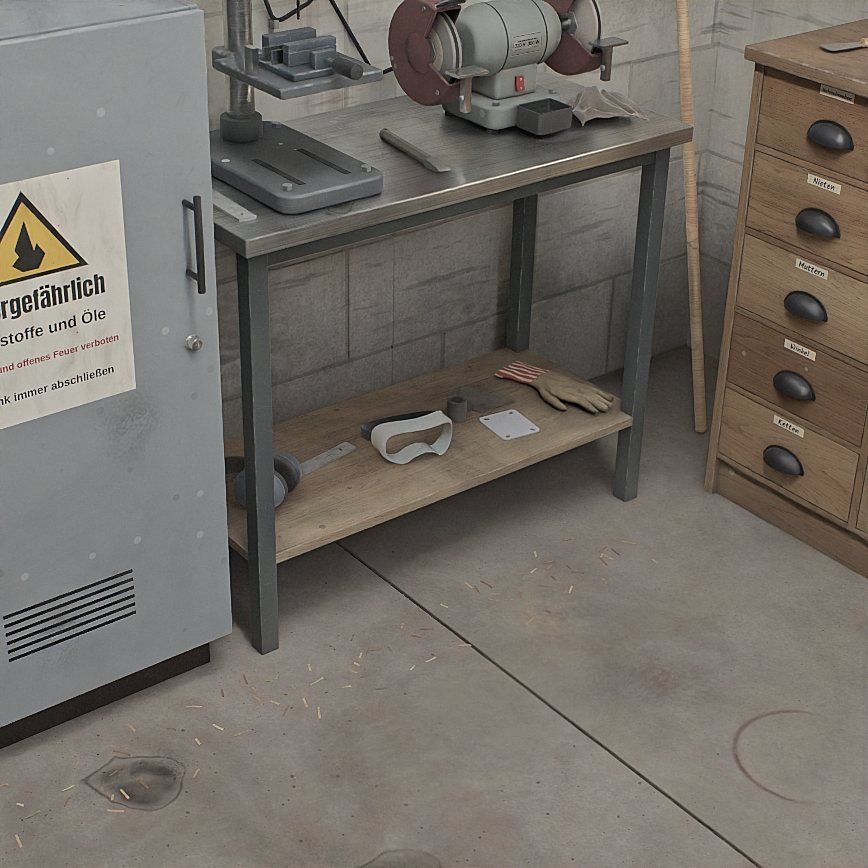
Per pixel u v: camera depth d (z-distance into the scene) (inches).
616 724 106.37
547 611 117.22
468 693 108.87
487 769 102.18
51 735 104.13
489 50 110.89
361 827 97.34
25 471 93.18
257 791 99.93
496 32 110.64
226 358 122.29
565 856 95.57
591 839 96.87
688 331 155.87
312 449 121.51
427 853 95.54
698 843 96.76
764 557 124.30
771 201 118.11
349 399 132.00
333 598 118.24
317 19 115.23
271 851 95.40
